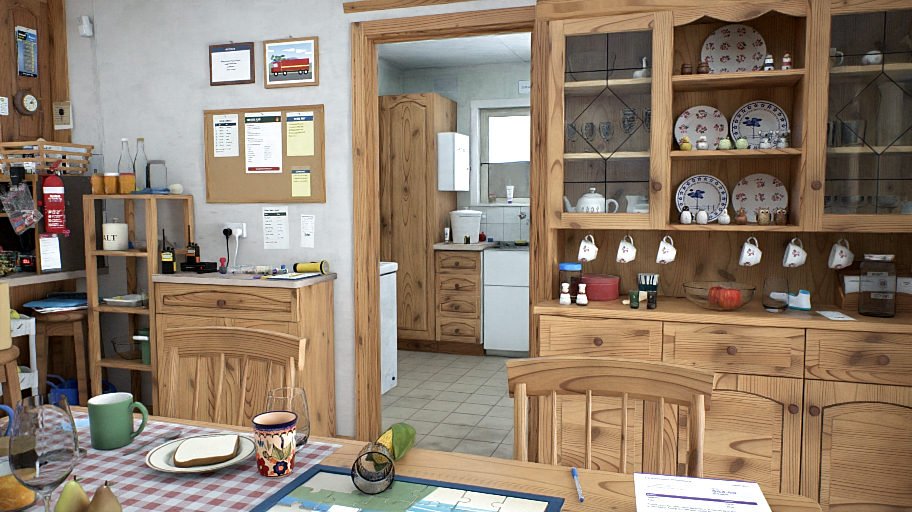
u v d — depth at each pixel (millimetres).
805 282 2610
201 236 3524
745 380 2302
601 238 2842
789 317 2254
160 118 3551
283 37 3286
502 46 5033
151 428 1471
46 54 3720
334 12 3191
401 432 1288
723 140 2467
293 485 1158
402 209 5487
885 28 2215
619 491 1154
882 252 2520
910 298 2329
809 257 2599
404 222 5490
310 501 1099
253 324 3057
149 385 3705
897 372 2154
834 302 2521
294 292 2977
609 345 2435
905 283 2364
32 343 3312
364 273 3221
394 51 5230
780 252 2630
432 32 3048
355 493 1129
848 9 2239
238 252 3459
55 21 3701
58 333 3445
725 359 2314
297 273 3172
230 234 3425
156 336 3274
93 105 3685
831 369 2213
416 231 5462
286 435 1202
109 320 3760
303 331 3028
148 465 1214
